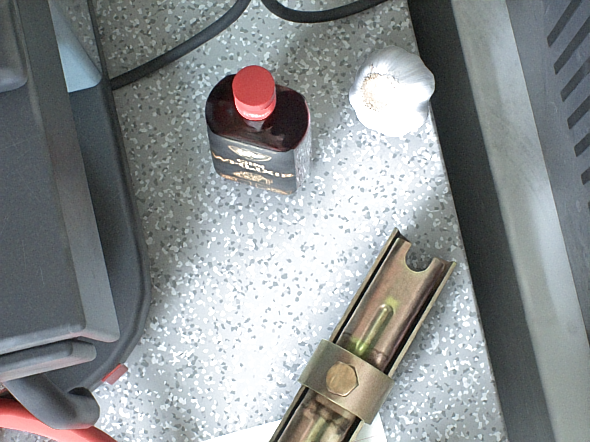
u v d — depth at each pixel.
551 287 0.852
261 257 0.805
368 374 0.748
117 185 0.768
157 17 0.825
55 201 0.495
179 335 0.799
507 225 0.859
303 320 0.800
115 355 0.758
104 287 0.564
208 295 0.802
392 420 0.792
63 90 0.579
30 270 0.492
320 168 0.812
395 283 0.764
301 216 0.808
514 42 0.873
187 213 0.808
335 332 0.773
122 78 0.812
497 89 0.869
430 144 0.814
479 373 0.795
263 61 0.821
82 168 0.582
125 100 0.818
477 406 0.793
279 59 0.821
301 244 0.806
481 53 0.872
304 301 0.801
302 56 0.821
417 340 0.798
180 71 0.820
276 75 0.820
